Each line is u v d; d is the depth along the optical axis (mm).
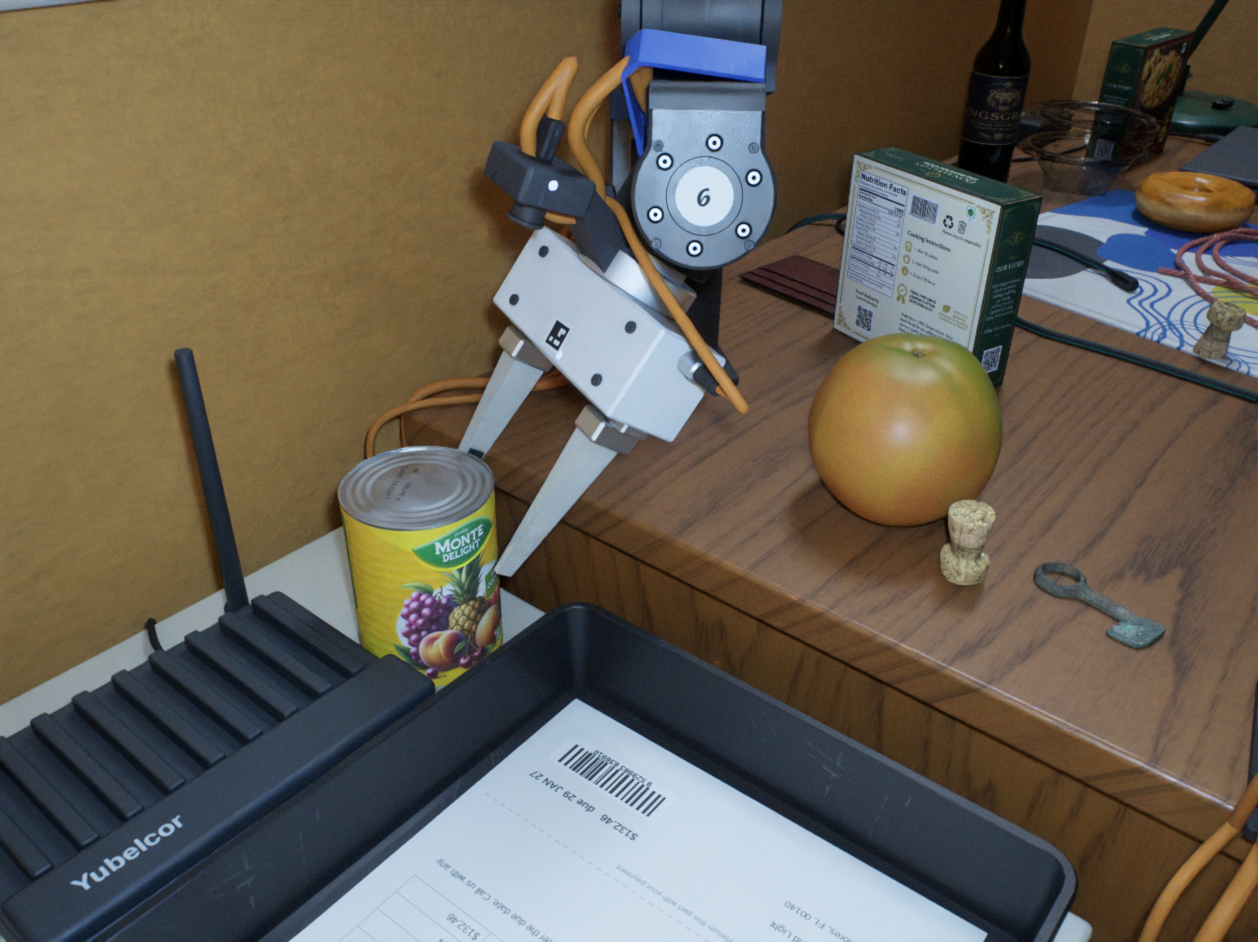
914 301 730
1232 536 585
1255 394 716
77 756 471
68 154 524
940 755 533
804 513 597
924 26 1156
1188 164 1123
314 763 471
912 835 457
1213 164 1125
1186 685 485
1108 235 991
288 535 715
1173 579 551
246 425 659
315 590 628
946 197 683
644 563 620
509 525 691
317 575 640
